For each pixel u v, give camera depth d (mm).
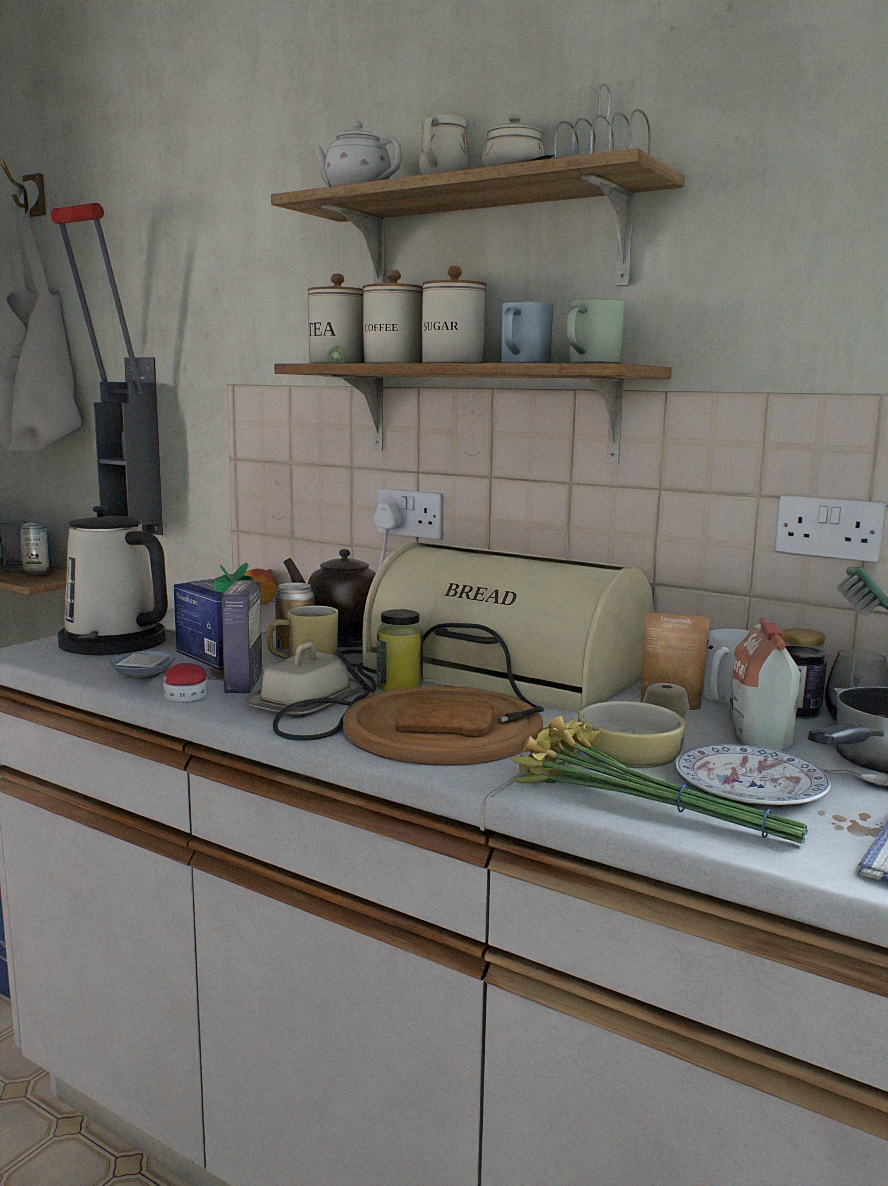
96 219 1934
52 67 2133
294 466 1940
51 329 2212
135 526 1621
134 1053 1564
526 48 1533
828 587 1417
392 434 1796
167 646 1672
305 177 1811
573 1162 1112
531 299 1603
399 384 1776
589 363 1359
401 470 1800
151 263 2071
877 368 1337
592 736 1146
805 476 1407
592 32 1471
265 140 1847
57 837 1578
